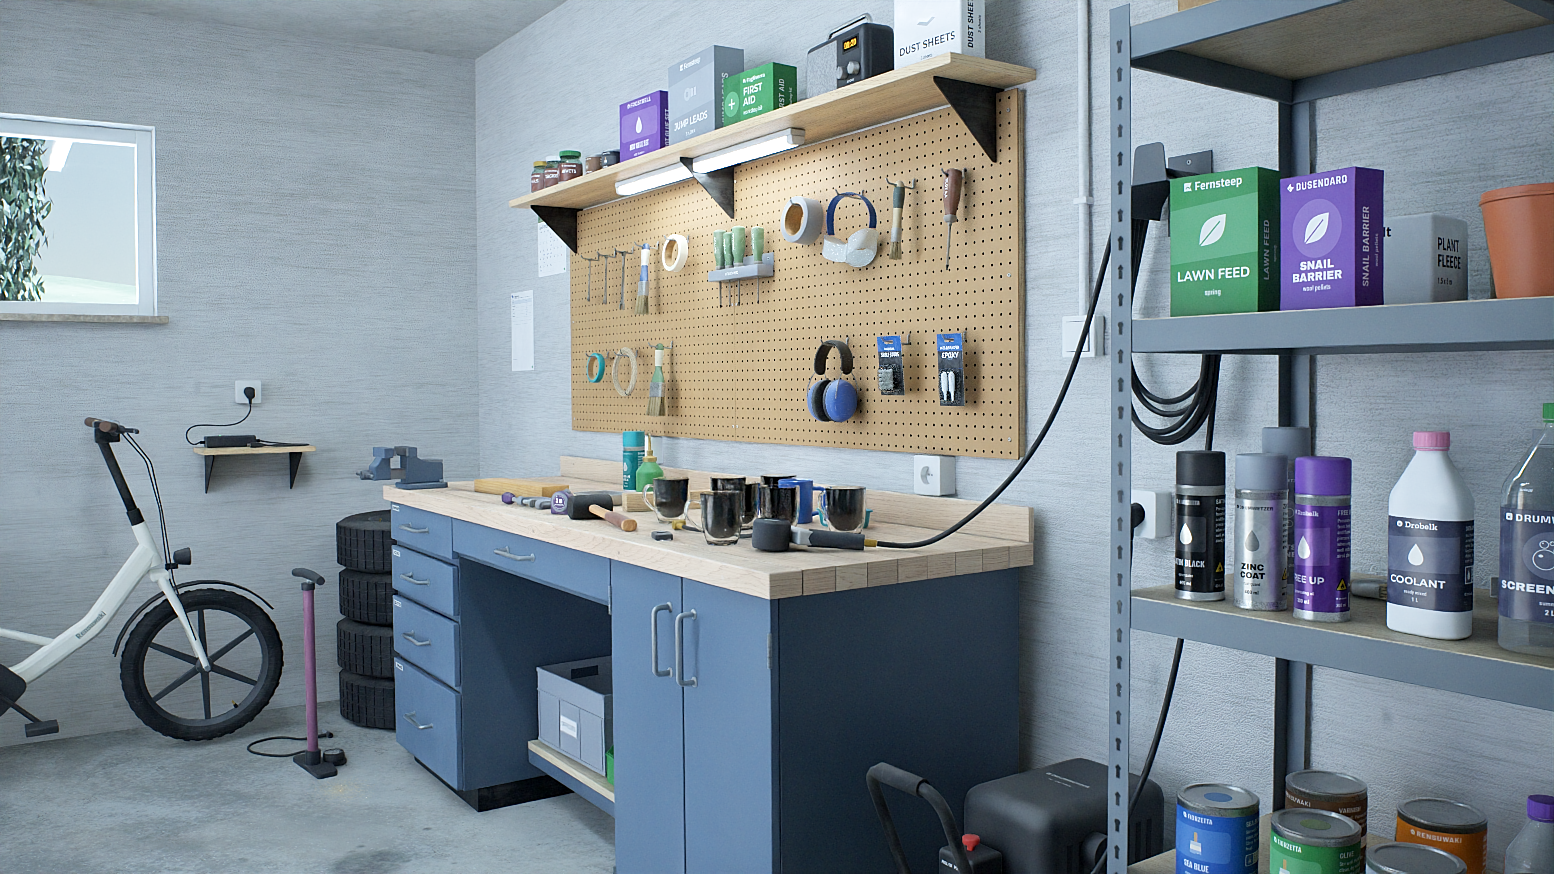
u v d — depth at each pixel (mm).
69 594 4079
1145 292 2151
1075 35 2268
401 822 3304
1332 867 1463
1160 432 2020
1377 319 1340
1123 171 1629
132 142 4246
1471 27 1578
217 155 4320
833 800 2106
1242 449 1994
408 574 3622
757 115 2862
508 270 4616
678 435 3509
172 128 4231
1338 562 1439
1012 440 2401
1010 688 2350
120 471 3839
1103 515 2243
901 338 2674
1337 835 1468
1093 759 2275
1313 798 1633
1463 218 1684
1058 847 1873
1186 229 1598
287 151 4459
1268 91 1837
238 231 4368
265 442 4440
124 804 3426
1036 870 1879
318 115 4519
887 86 2403
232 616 4386
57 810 3368
